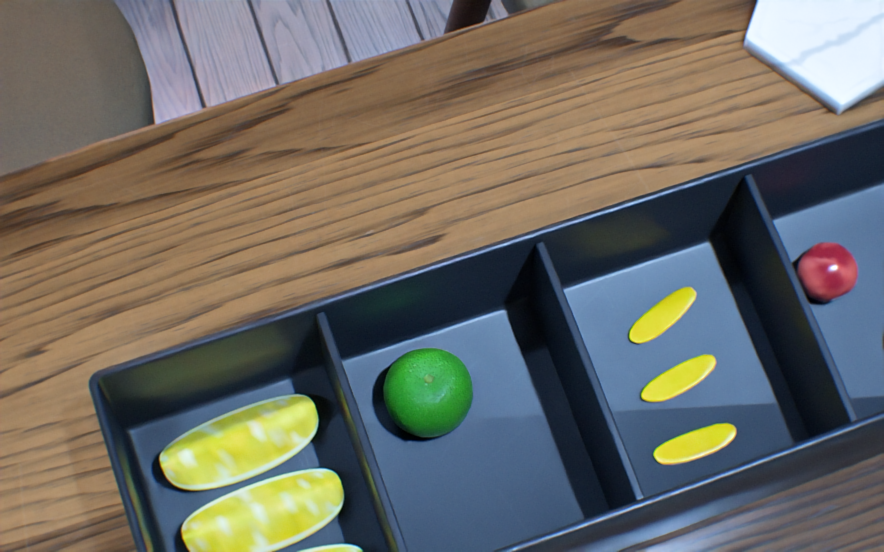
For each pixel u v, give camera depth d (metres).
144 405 0.754
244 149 0.825
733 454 0.767
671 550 0.756
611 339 0.787
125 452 0.739
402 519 0.756
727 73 0.842
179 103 2.053
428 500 0.759
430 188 0.818
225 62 2.073
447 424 0.750
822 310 0.793
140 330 0.792
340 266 0.804
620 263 0.797
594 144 0.827
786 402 0.776
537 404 0.776
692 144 0.828
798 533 0.758
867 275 0.799
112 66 1.235
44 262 0.804
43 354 0.787
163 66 2.071
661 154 0.826
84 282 0.800
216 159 0.823
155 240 0.808
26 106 1.218
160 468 0.764
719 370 0.782
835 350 0.786
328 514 0.748
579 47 0.846
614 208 0.738
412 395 0.743
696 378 0.779
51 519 0.759
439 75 0.840
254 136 0.828
